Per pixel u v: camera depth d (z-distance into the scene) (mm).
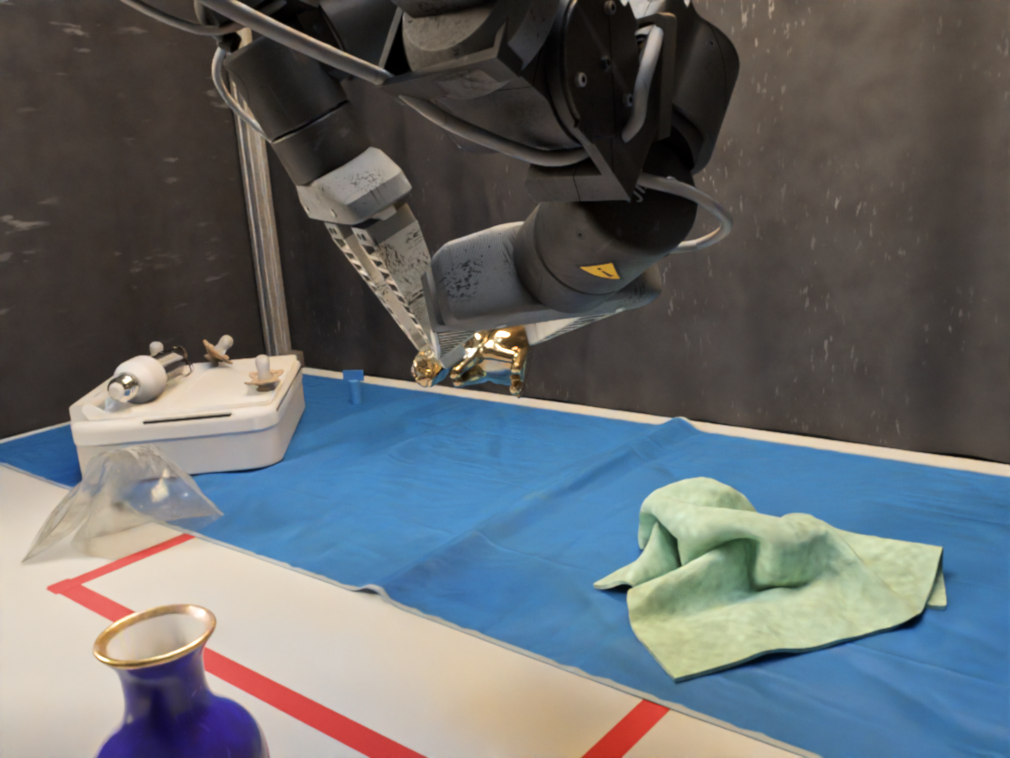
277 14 538
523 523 745
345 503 827
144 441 912
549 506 776
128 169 1231
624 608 603
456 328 447
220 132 1332
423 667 551
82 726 515
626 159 333
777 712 482
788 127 874
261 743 366
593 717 490
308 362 1429
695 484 639
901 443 867
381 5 529
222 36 537
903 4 781
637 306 479
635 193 366
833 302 886
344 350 1353
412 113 1165
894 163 815
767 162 892
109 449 912
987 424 823
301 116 529
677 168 375
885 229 833
